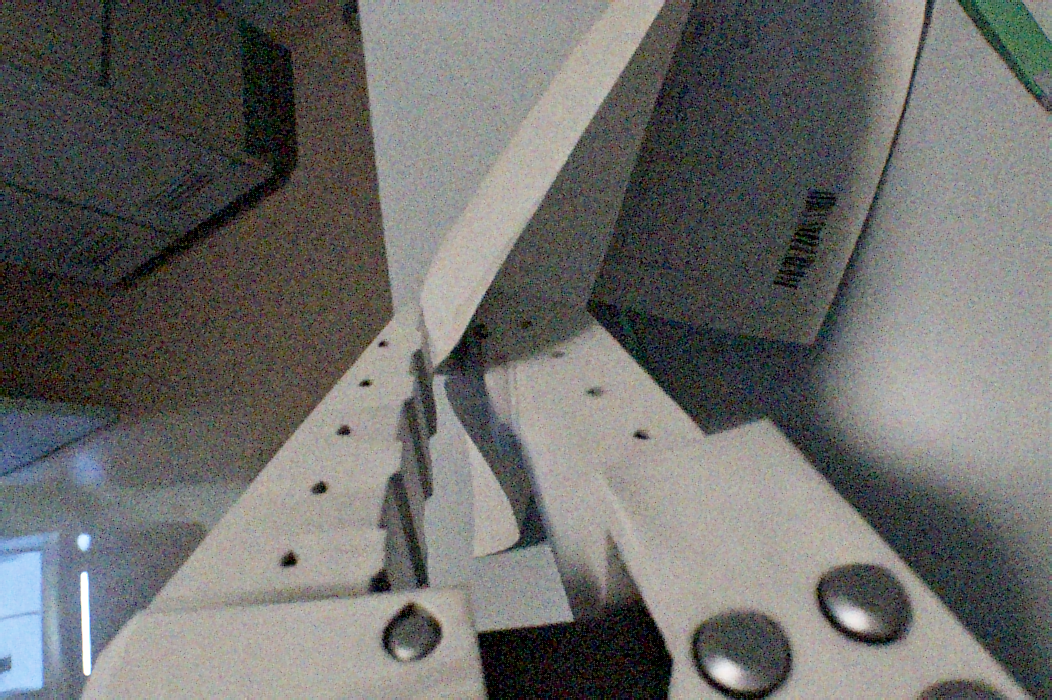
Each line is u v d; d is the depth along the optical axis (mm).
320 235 1672
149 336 2058
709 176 238
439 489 285
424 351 100
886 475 196
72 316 2387
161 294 2054
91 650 2013
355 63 1703
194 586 61
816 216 212
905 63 203
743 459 57
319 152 1725
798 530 51
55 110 1314
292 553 65
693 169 242
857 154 209
